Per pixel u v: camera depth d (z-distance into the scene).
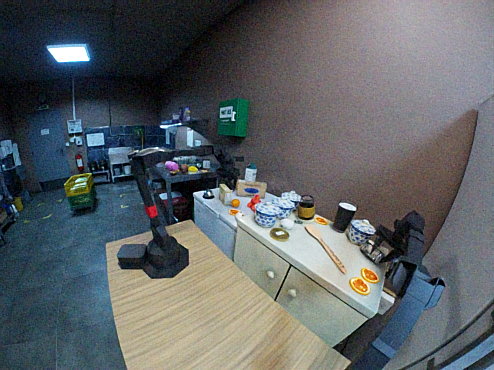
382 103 0.562
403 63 0.397
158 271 0.535
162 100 3.490
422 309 0.110
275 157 1.238
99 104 3.053
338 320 0.372
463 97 0.217
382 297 0.394
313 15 0.642
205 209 1.058
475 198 0.198
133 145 3.985
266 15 0.899
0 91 1.184
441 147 0.374
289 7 0.730
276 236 0.583
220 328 0.375
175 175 1.553
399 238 0.355
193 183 2.707
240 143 1.546
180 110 2.011
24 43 0.715
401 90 0.460
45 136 2.476
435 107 0.349
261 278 0.661
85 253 1.441
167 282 0.505
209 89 1.793
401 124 0.515
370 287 0.353
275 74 1.042
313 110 0.898
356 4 0.415
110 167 3.451
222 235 0.937
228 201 1.002
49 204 2.293
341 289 0.364
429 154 0.431
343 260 0.473
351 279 0.386
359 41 0.522
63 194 2.782
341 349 0.750
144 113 3.840
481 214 0.157
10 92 1.496
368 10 0.388
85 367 0.515
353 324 0.330
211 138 1.967
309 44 0.758
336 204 0.906
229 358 0.298
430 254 0.413
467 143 0.259
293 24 0.775
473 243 0.166
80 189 2.076
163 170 1.719
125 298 0.417
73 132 2.843
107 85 2.977
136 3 0.902
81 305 0.906
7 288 0.684
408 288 0.140
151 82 3.595
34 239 1.388
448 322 0.138
